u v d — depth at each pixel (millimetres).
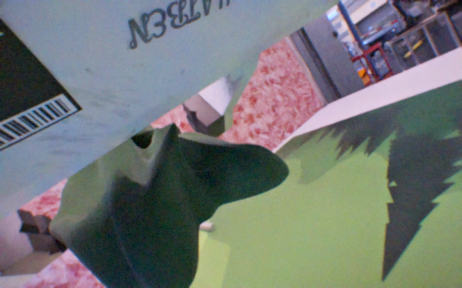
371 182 328
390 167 336
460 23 6459
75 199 84
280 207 418
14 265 67
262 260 306
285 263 276
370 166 370
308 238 294
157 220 58
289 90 1037
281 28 62
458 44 2811
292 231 328
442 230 204
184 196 70
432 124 382
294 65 1103
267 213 425
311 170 494
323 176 435
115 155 88
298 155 646
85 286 504
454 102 411
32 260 71
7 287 71
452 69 583
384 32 10761
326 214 320
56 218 79
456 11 2787
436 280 171
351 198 321
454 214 211
